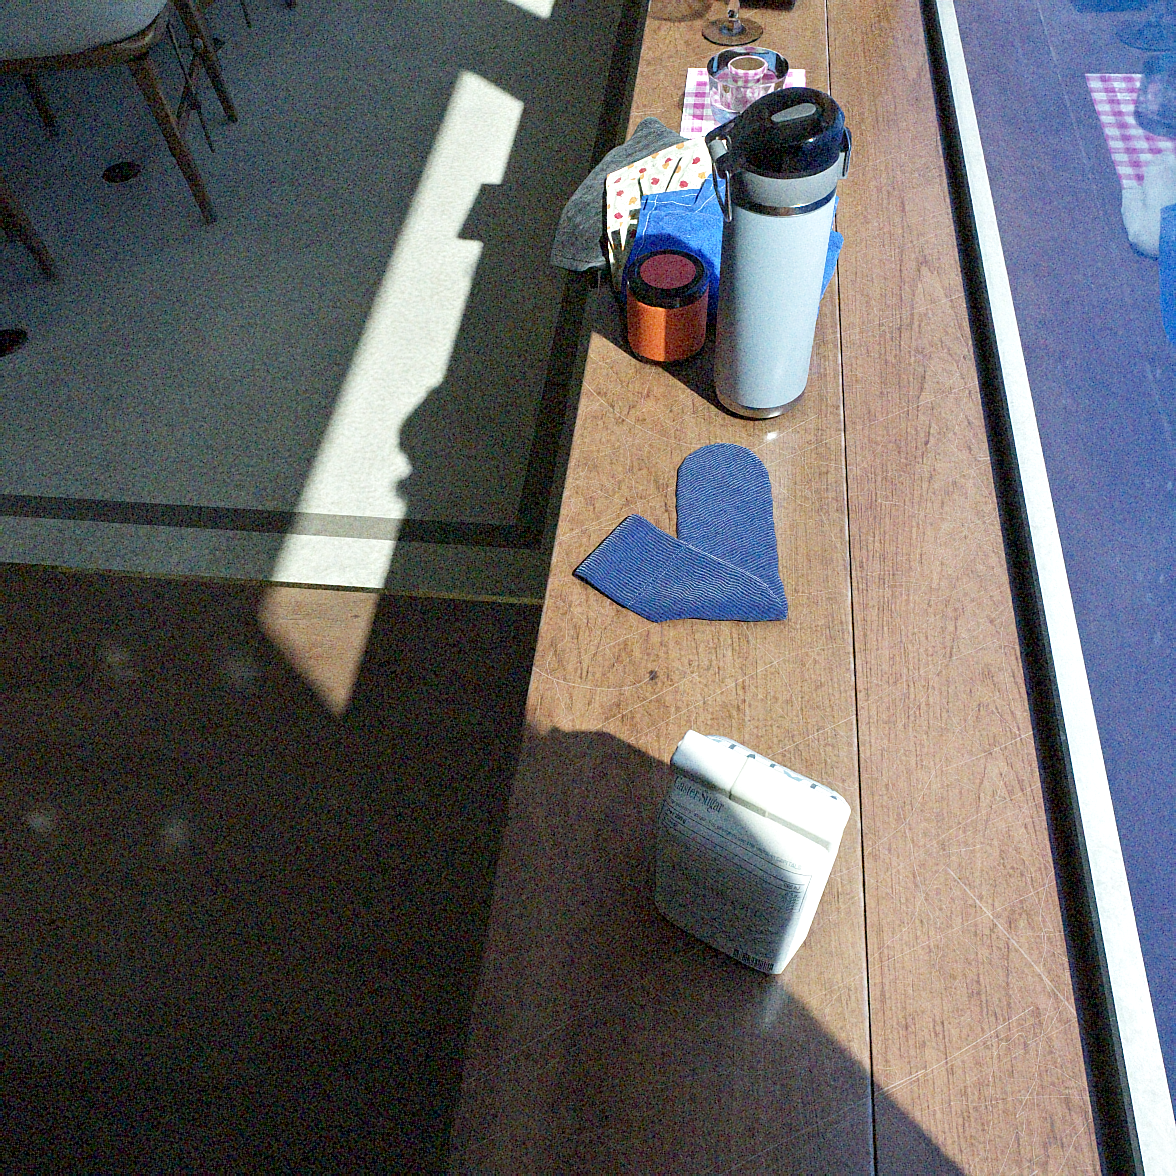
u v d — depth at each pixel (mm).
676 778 527
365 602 1680
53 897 1404
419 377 2000
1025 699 720
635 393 923
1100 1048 582
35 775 1517
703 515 830
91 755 1533
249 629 1658
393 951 1340
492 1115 578
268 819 1459
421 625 1648
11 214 2105
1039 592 752
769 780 511
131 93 2715
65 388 2027
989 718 713
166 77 2758
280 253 2262
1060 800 669
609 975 621
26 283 2238
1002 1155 555
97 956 1353
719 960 623
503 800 1460
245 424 1943
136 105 2676
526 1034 603
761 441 881
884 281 1001
